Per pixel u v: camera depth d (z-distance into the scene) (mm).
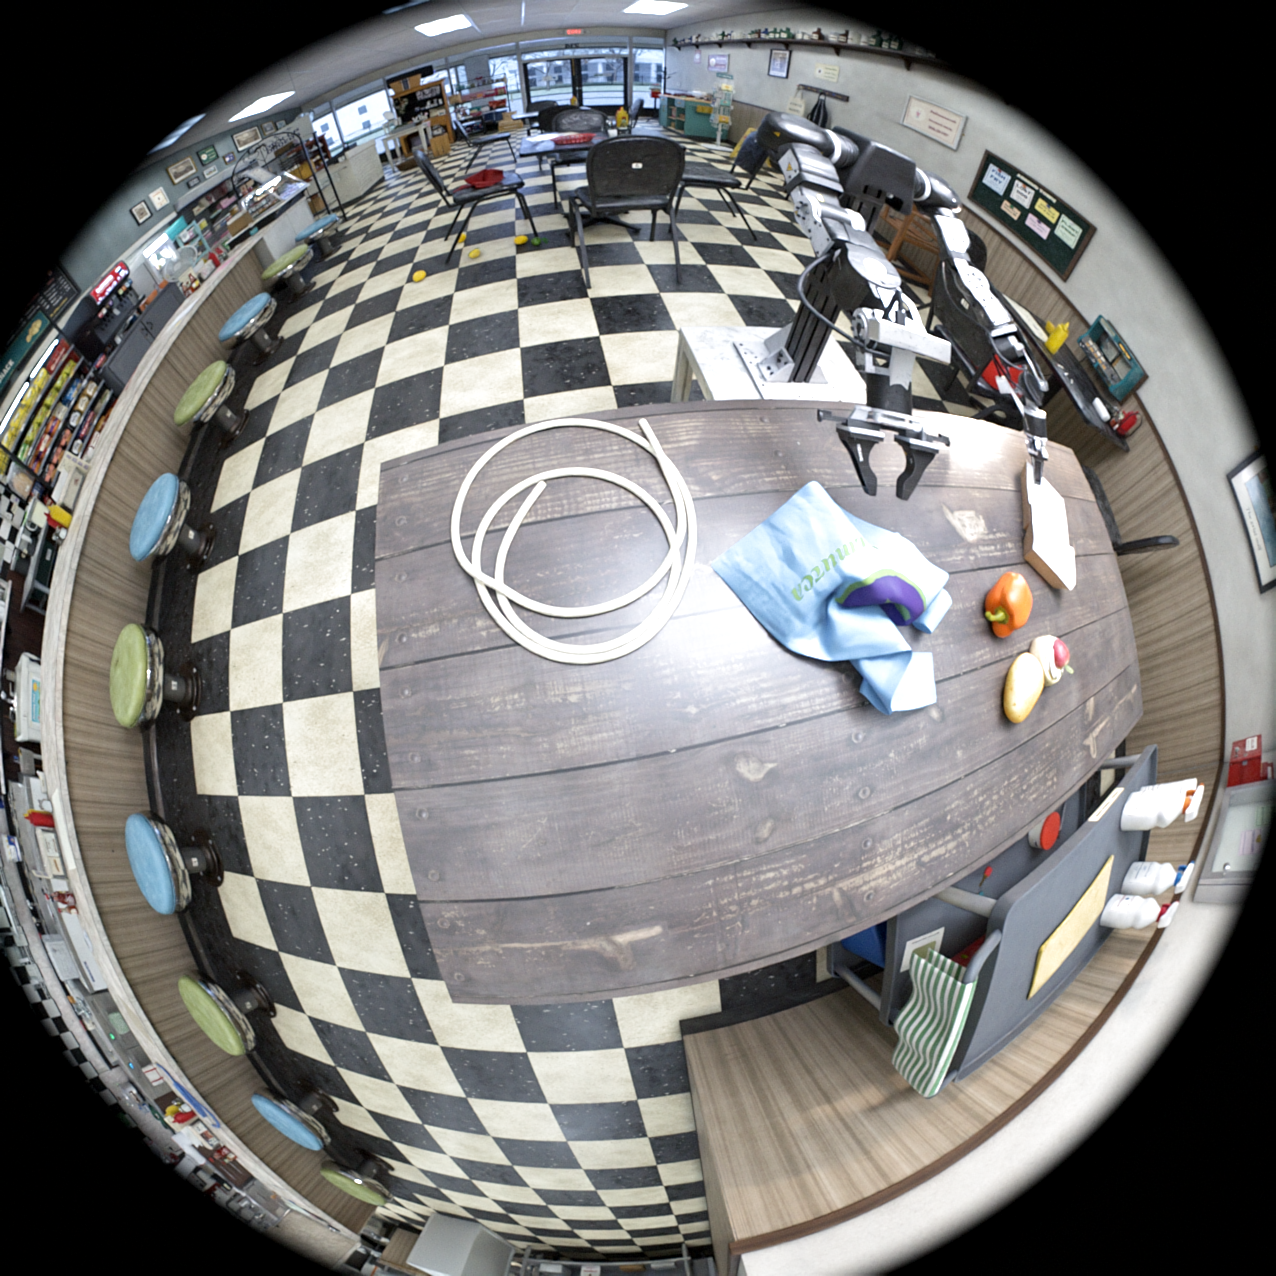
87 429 930
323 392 1535
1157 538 518
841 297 371
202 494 1467
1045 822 639
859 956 965
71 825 444
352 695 1270
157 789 1172
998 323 373
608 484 544
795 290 1637
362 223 2085
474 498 543
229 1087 483
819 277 595
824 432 562
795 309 1597
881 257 291
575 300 1593
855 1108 410
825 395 910
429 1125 900
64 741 566
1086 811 1104
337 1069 950
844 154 233
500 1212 655
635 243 1719
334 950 1096
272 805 1196
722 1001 1073
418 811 471
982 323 418
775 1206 169
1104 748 453
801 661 499
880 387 371
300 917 1116
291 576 1353
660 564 522
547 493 542
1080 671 486
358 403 1503
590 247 1711
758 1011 1006
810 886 448
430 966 1101
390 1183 654
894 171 223
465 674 501
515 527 526
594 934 443
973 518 539
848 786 470
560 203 1890
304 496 1418
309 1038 982
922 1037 348
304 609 1327
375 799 1208
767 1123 472
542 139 1070
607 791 475
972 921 660
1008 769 463
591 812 471
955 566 522
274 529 1396
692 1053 856
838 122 920
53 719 486
